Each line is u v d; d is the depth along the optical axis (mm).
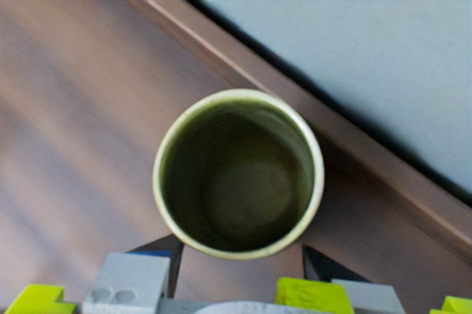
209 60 292
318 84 266
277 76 253
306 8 195
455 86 163
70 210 312
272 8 221
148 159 310
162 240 207
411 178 228
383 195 258
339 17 180
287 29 229
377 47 179
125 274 151
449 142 206
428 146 227
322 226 279
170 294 179
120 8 340
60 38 344
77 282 300
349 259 272
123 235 301
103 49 335
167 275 162
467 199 252
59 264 305
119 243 300
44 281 304
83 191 313
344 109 270
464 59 146
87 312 138
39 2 354
